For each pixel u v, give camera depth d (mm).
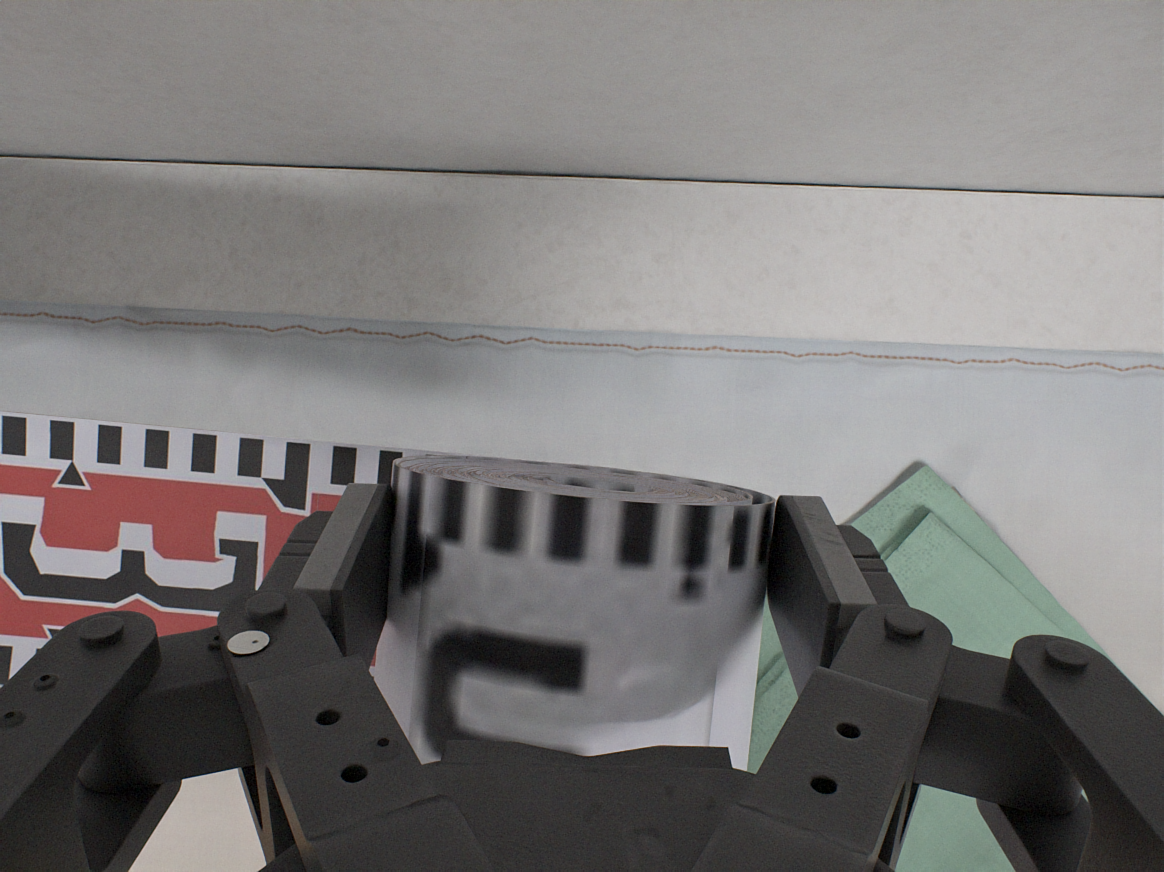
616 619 143
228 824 368
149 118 354
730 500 173
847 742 96
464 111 334
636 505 143
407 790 88
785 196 383
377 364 381
